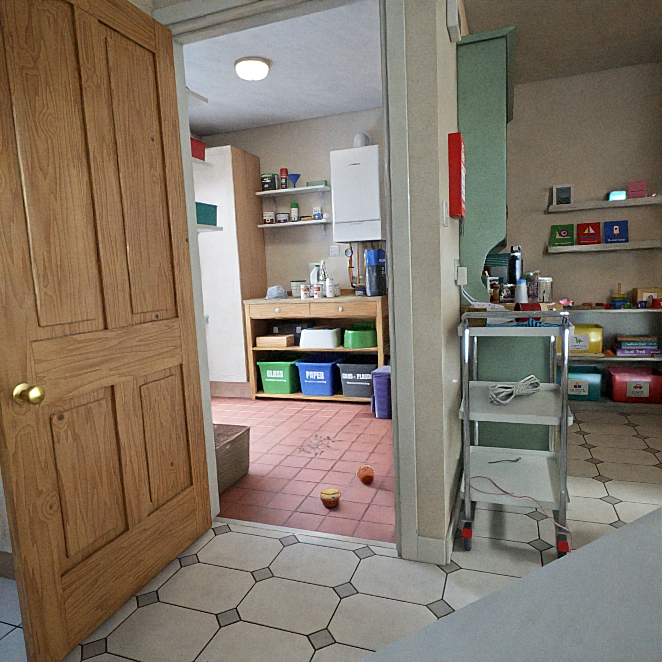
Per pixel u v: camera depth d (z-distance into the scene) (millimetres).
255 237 4372
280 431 3351
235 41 2772
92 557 1503
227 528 2099
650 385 3337
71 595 1431
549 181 3666
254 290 4355
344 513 2180
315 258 4388
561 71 3443
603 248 3511
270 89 3520
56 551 1383
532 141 3669
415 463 1751
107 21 1559
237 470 2580
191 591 1689
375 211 3844
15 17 1273
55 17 1386
